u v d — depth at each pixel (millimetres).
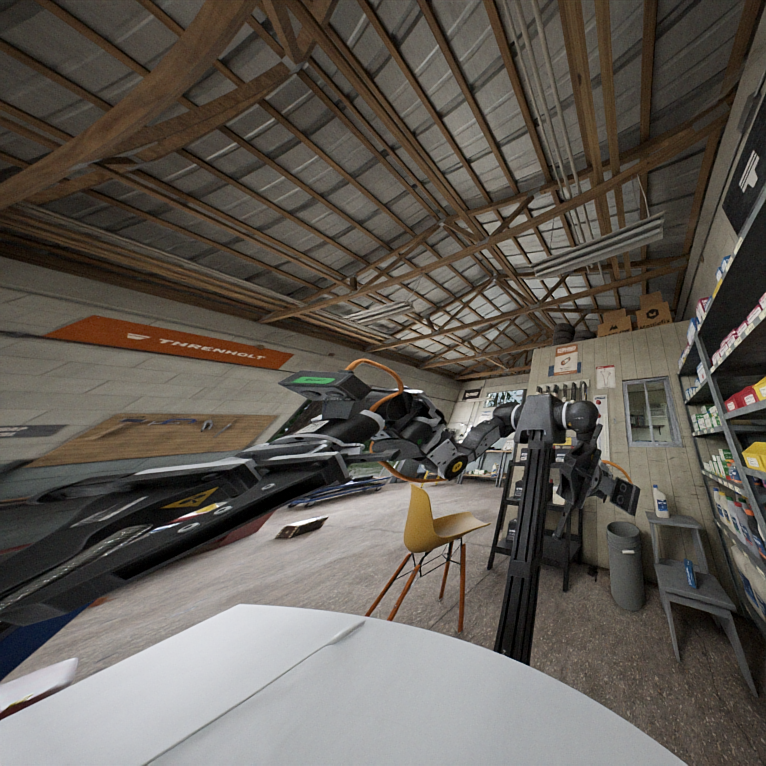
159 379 3528
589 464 270
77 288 3364
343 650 351
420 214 3422
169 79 1661
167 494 195
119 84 2565
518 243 3440
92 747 334
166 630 1678
